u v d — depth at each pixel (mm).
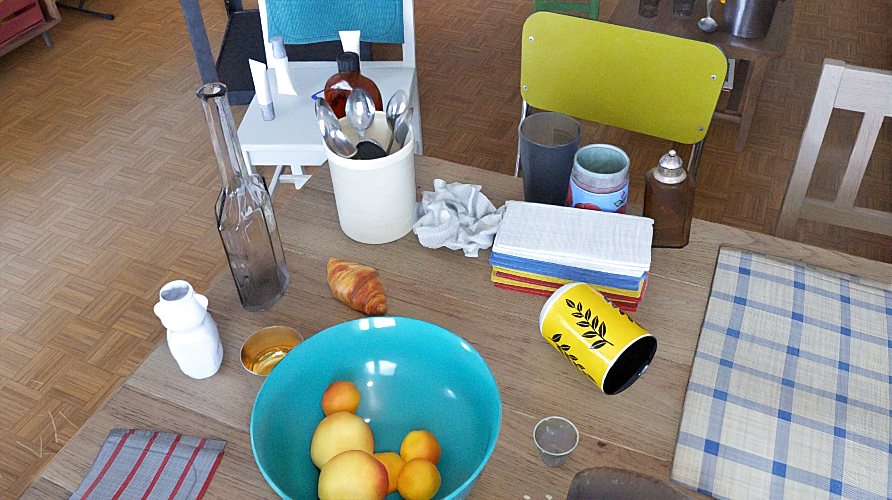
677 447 806
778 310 959
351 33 1911
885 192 2331
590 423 851
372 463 722
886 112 1274
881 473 765
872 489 753
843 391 858
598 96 1476
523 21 3277
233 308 1001
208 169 2521
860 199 2309
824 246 2154
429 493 741
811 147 1342
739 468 781
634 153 2520
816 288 986
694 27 2330
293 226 1123
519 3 3415
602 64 1442
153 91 2923
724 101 2750
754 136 2577
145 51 3179
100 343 1955
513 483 798
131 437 845
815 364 893
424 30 3238
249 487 802
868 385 866
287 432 797
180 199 2403
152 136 2683
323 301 1006
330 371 847
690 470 788
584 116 1510
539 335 951
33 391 1842
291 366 806
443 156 2537
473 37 3176
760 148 2524
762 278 1004
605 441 835
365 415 851
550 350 932
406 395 856
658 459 814
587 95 1486
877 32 3135
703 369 884
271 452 757
